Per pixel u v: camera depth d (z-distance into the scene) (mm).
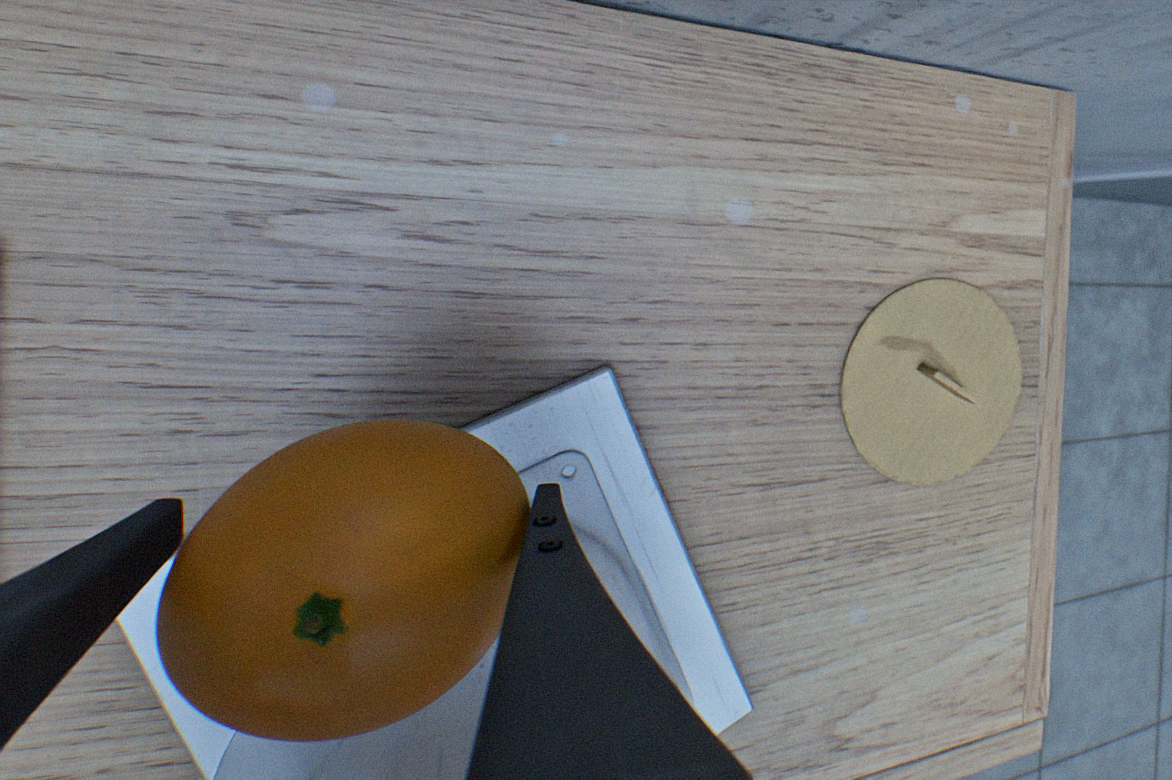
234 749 182
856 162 376
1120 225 1515
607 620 96
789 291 355
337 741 188
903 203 388
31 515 218
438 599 106
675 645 310
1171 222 1589
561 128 309
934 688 381
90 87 233
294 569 97
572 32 313
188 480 240
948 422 391
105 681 224
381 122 277
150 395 237
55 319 225
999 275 416
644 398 319
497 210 295
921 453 382
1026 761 1329
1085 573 1421
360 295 270
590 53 316
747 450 340
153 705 230
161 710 231
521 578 103
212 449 245
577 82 313
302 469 107
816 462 356
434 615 105
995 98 421
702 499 329
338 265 267
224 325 249
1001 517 407
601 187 316
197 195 247
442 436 122
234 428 248
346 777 169
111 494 229
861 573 364
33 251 223
